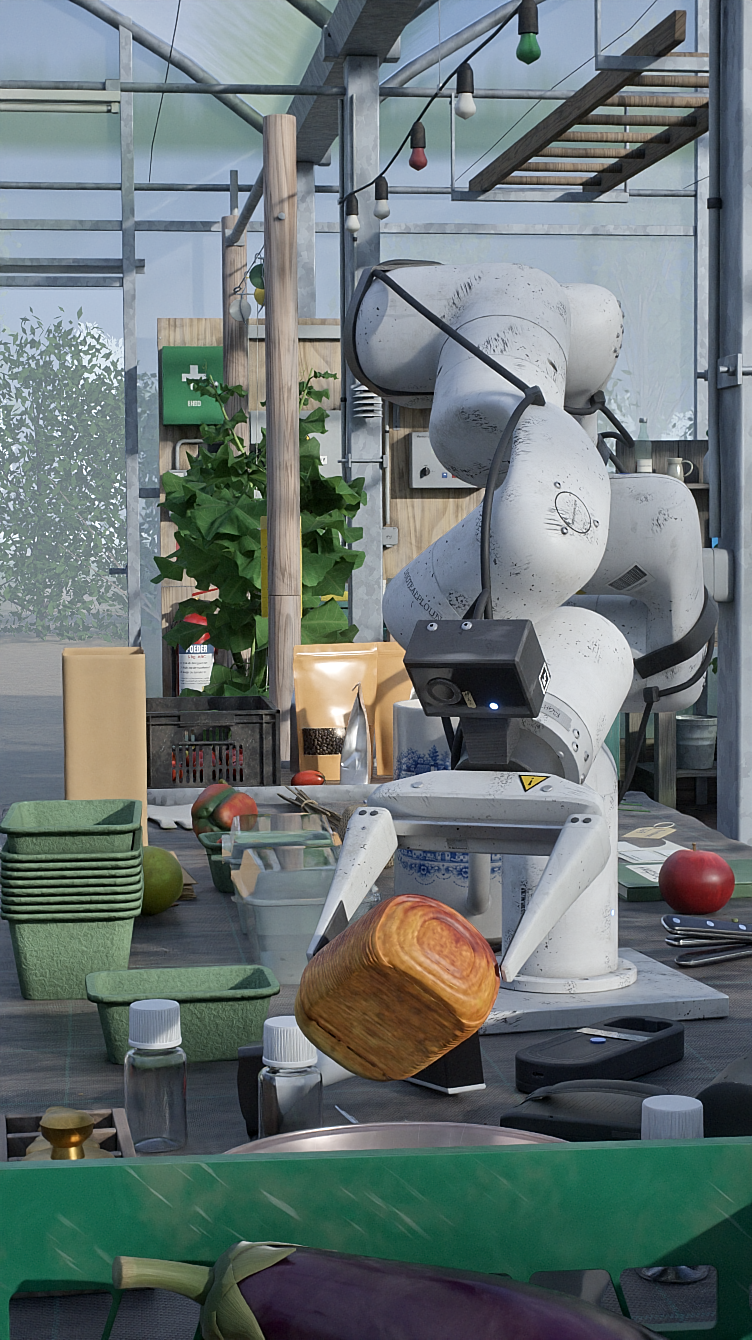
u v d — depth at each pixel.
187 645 6.333
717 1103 1.343
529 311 1.439
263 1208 0.834
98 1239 0.829
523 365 1.400
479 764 1.217
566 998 1.740
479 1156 0.841
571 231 8.949
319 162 8.780
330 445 8.616
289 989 1.869
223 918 2.206
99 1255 0.830
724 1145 0.850
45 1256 0.828
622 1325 0.799
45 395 22.982
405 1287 0.785
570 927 1.768
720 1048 1.648
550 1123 1.392
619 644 1.313
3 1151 1.271
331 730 4.769
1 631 23.189
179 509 6.122
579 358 1.567
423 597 1.291
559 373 1.427
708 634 1.732
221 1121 1.456
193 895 2.327
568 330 1.473
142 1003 1.396
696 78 5.348
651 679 1.741
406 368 1.475
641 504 1.685
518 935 1.100
